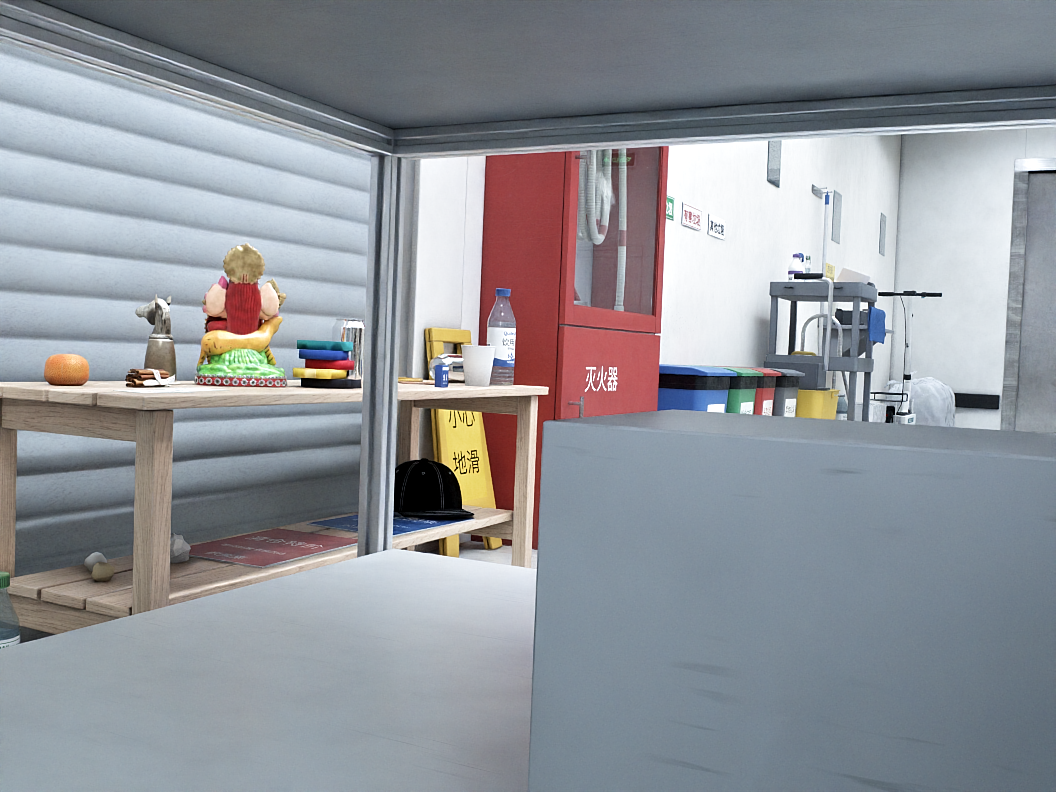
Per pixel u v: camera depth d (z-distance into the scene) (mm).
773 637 523
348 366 1842
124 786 684
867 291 5161
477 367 2237
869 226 7969
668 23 971
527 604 1236
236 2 958
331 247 2405
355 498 2529
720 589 535
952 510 484
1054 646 465
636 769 557
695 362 4537
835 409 4976
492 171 2872
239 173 2125
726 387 3725
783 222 5717
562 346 2783
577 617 571
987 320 8784
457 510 2277
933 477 488
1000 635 475
